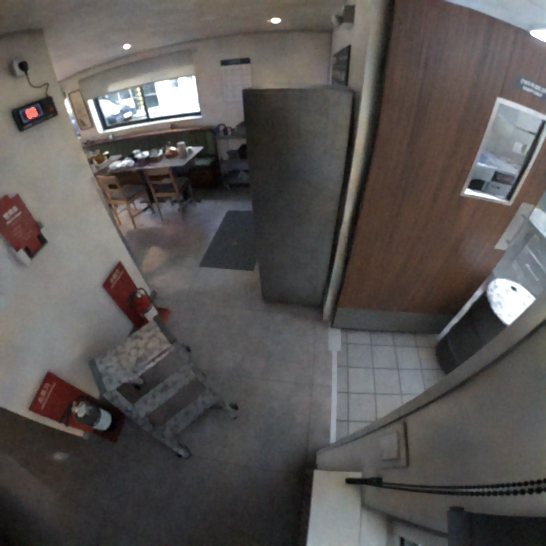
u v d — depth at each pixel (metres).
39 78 0.739
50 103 0.836
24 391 0.863
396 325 1.791
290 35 2.319
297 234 1.482
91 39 1.169
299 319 2.003
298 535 0.959
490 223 1.028
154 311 1.880
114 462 1.191
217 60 2.616
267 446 1.333
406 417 0.335
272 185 1.261
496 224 1.023
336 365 1.709
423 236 1.170
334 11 1.318
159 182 2.689
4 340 0.784
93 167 3.010
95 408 1.209
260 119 1.011
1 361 0.756
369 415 1.439
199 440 1.349
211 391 1.240
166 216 3.185
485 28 0.467
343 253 1.424
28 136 0.796
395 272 1.388
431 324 1.731
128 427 1.368
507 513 0.103
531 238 1.591
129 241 2.824
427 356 1.704
